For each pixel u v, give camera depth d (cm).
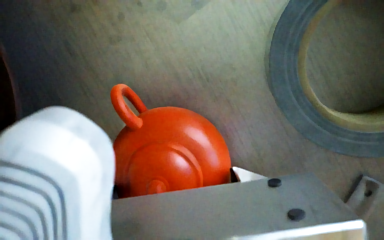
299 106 21.9
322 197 13.8
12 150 7.3
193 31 25.6
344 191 26.5
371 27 24.0
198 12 25.3
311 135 22.2
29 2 26.7
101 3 26.0
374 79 24.6
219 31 25.3
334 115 21.8
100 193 8.0
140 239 12.7
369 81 24.7
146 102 27.1
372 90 24.8
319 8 20.6
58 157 7.5
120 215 14.7
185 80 26.4
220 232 12.4
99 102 27.6
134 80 26.9
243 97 26.1
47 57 27.4
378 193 25.8
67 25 26.7
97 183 7.9
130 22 26.0
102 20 26.3
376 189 25.8
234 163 27.2
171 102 26.9
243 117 26.4
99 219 8.2
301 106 21.9
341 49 24.5
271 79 21.8
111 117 27.8
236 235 12.1
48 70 27.7
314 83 25.2
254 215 13.2
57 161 7.4
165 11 25.5
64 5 26.4
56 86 27.8
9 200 7.5
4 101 28.5
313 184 15.0
